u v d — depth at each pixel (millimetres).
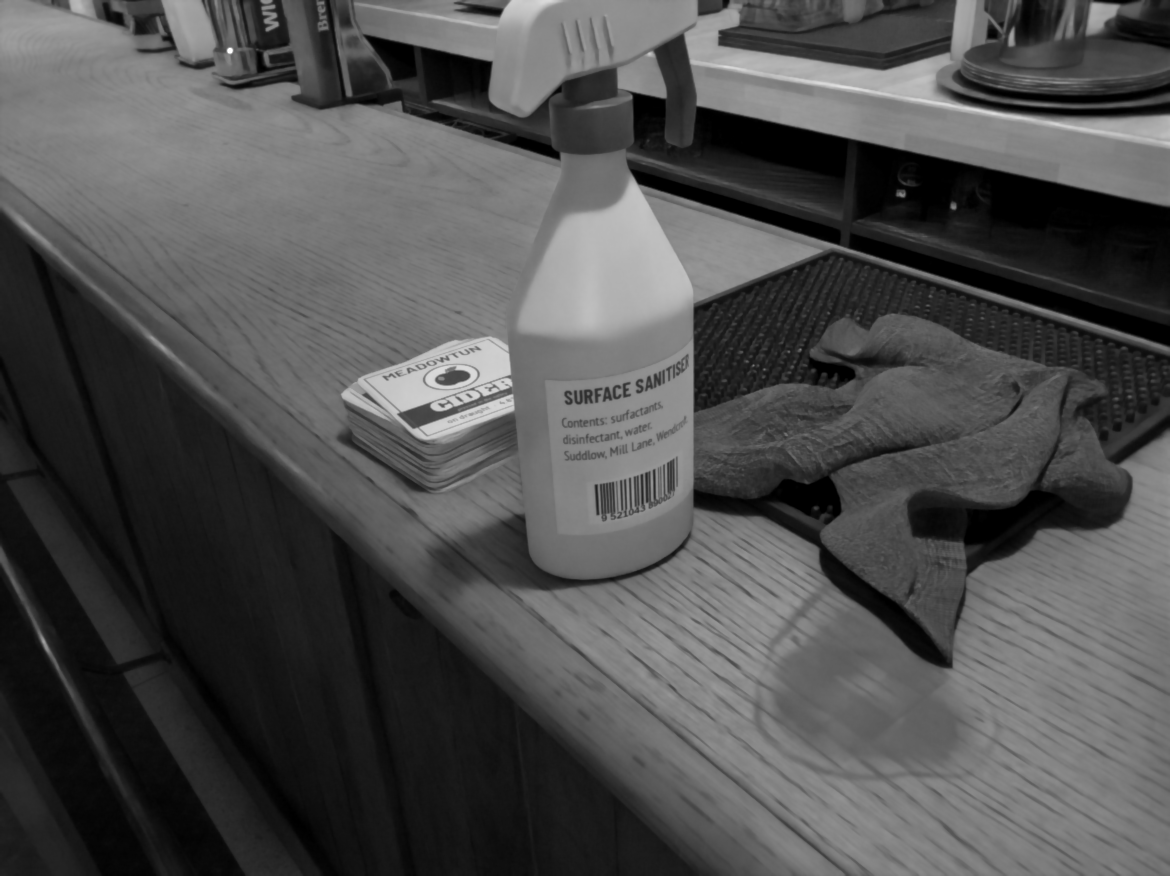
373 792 1104
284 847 1708
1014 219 2063
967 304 732
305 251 910
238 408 681
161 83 1585
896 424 518
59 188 1124
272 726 1500
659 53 419
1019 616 458
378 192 1046
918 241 2003
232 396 691
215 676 1743
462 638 494
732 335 705
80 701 1712
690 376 472
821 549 507
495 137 1528
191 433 1233
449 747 890
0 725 1105
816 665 438
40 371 2100
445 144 1189
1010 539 502
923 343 579
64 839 1209
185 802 1801
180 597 1733
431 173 1093
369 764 1074
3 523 2585
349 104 1391
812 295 748
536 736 728
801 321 708
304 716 1305
